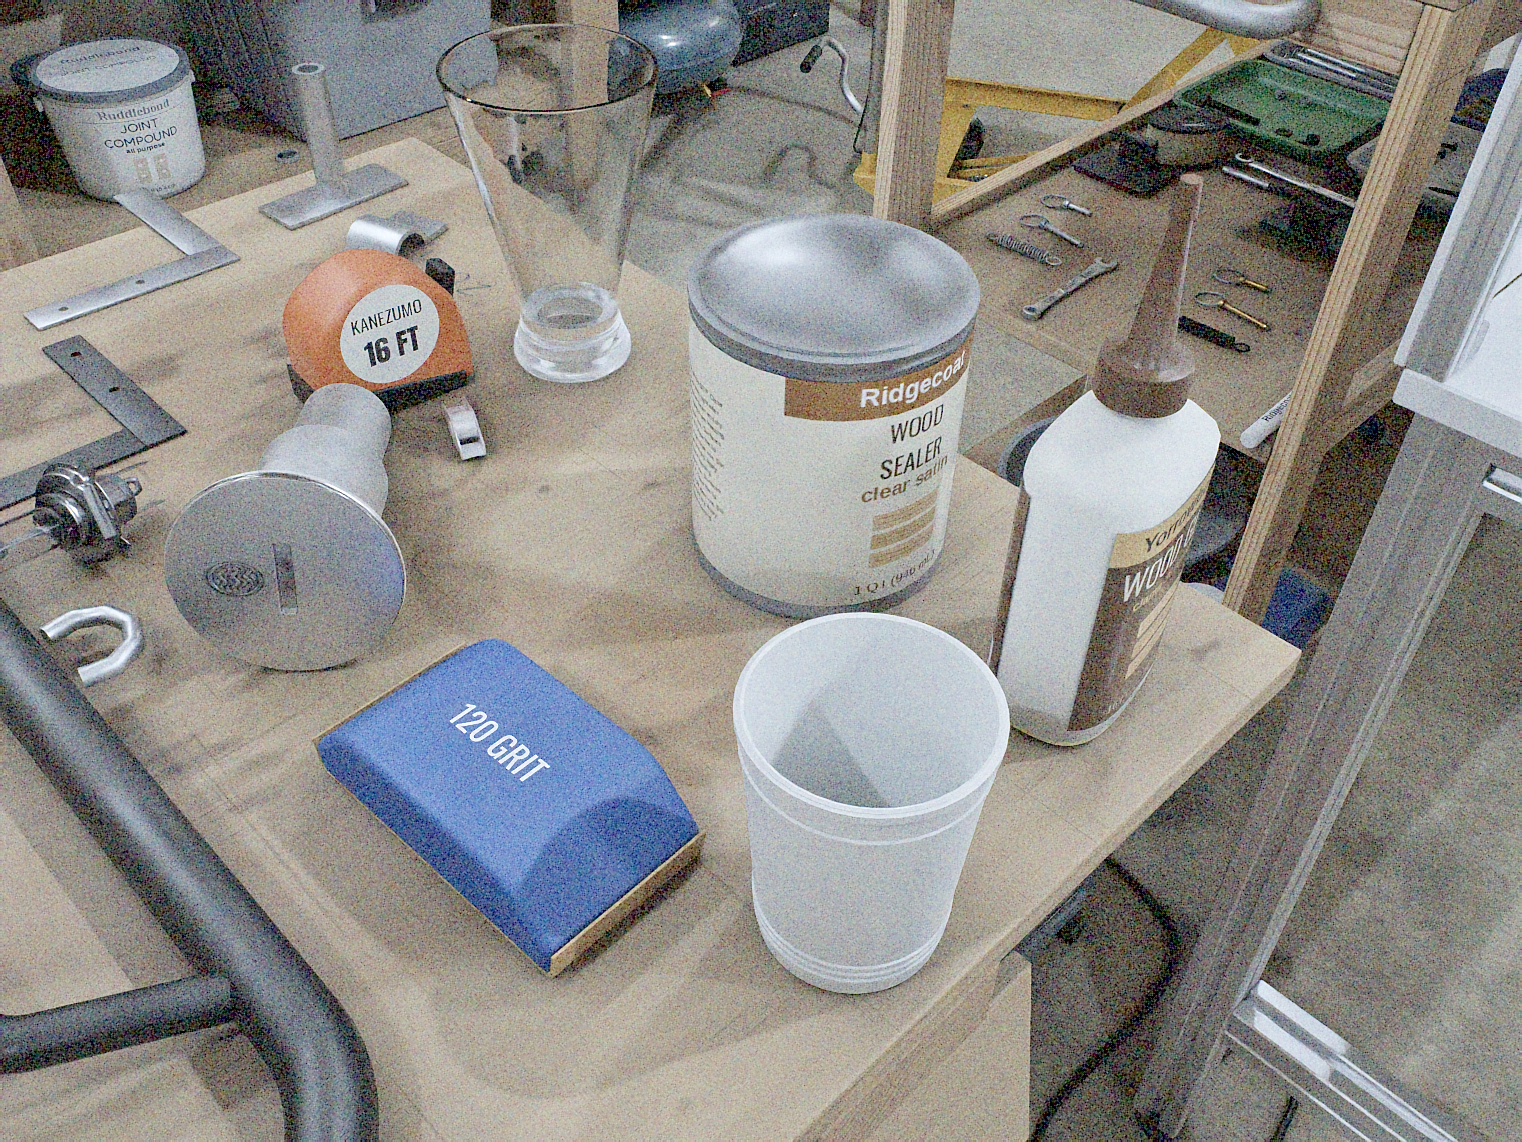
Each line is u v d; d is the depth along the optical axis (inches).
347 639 20.32
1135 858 54.60
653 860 17.47
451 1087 15.85
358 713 19.29
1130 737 20.05
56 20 84.51
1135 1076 47.81
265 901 17.63
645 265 87.93
